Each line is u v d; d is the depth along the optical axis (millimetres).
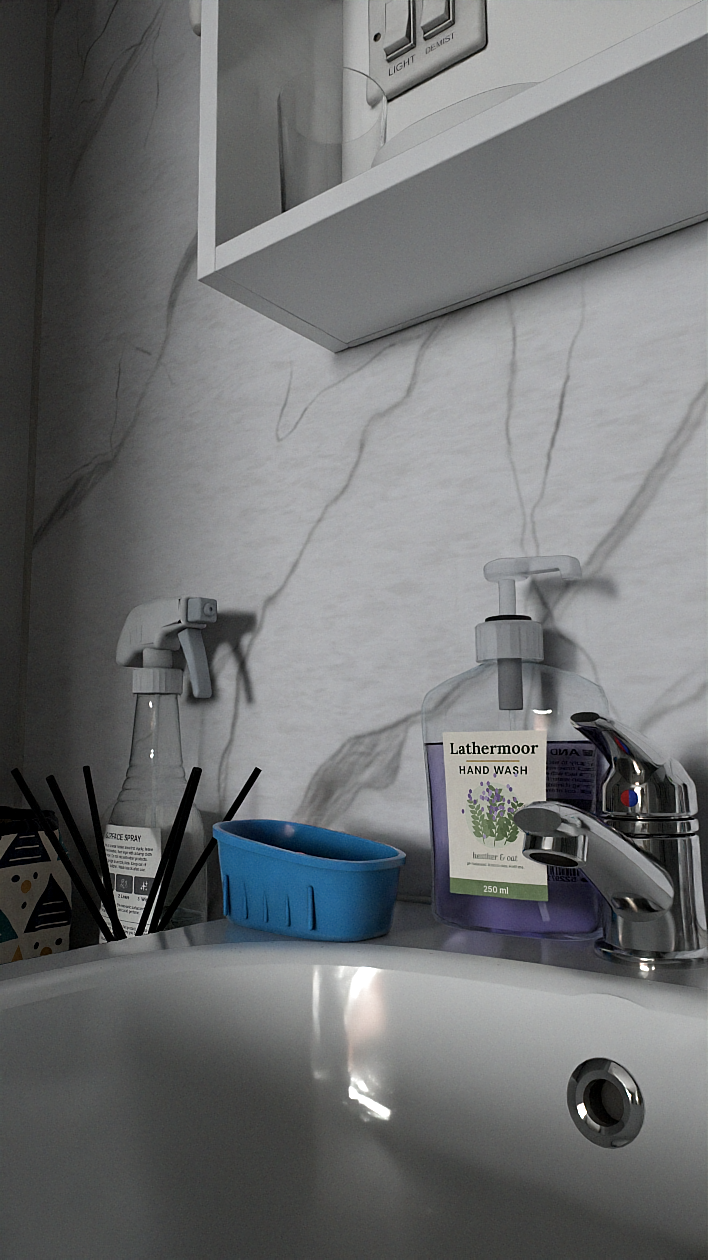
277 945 412
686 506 453
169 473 710
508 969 368
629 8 493
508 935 426
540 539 502
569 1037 342
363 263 498
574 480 493
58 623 783
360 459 589
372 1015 387
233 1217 354
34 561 817
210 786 645
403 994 385
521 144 401
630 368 479
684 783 377
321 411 615
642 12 487
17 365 833
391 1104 371
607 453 482
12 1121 324
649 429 469
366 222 460
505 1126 346
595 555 480
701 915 371
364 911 413
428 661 540
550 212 452
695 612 445
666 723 448
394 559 563
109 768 718
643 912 362
